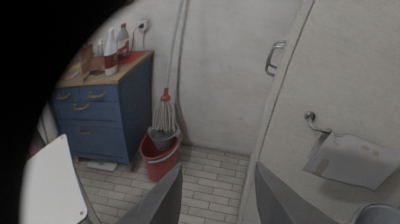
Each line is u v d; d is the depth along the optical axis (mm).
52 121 860
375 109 636
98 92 897
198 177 1680
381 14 396
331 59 519
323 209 1033
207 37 1090
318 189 932
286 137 737
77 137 1131
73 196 466
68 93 822
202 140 1776
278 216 95
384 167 721
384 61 507
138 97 1199
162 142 1416
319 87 591
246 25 1052
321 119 678
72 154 1239
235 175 1788
